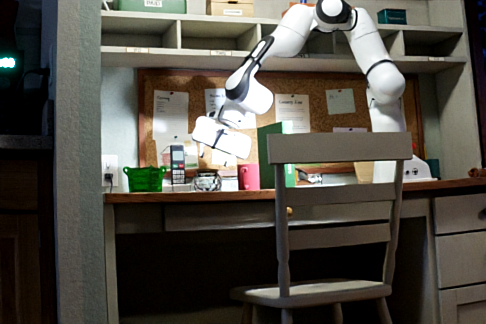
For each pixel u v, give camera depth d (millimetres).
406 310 2468
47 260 1902
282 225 1978
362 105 3034
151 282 2538
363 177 2735
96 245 1858
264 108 2530
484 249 2434
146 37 2784
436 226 2395
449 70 3113
